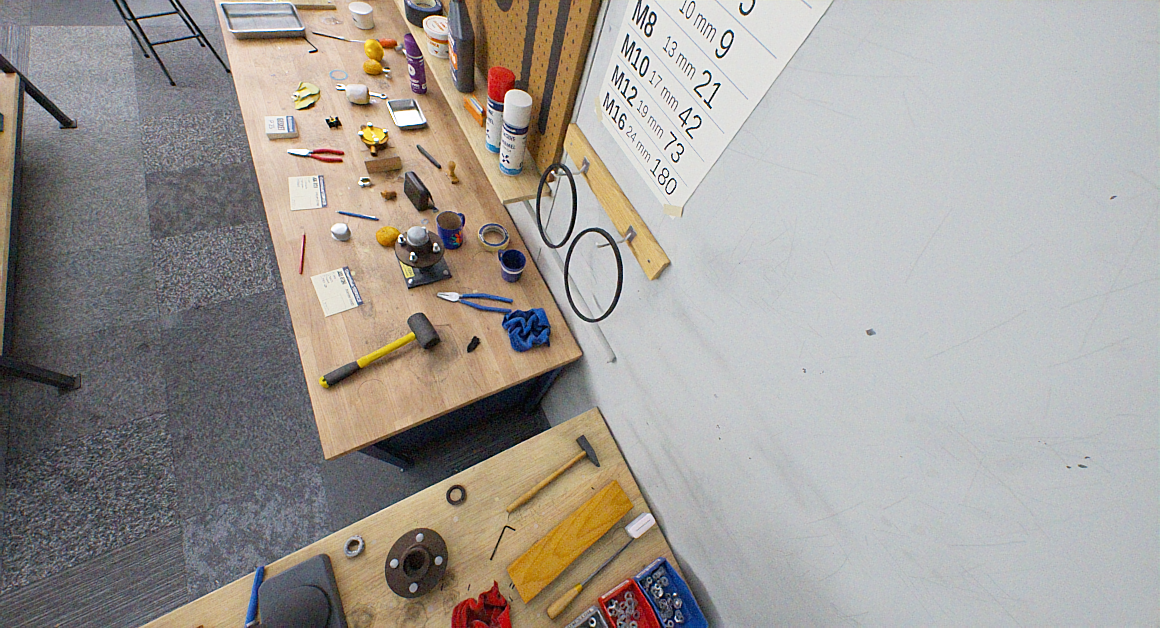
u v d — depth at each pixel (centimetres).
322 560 82.2
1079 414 29.7
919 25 30.6
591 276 95.1
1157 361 25.8
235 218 204.2
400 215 122.2
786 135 42.5
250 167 221.2
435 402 97.7
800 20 37.6
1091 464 30.0
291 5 154.9
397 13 174.0
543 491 102.8
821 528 56.1
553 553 93.3
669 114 56.1
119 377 158.9
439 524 93.9
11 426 143.8
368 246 114.3
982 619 40.7
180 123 224.3
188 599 133.2
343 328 101.1
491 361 106.3
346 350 98.6
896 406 41.4
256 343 177.4
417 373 100.0
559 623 90.1
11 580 125.8
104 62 232.2
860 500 49.0
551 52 74.8
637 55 57.9
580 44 66.1
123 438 149.8
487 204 132.9
